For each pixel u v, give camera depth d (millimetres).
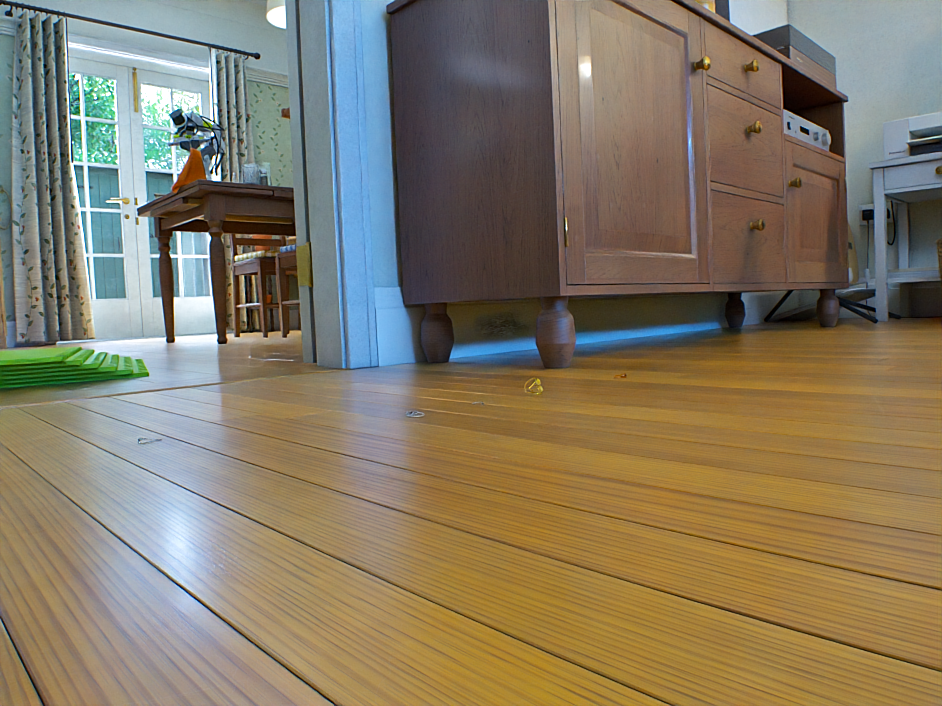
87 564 316
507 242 1226
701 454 492
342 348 1380
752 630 227
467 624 243
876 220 2446
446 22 1298
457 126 1298
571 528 344
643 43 1322
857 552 289
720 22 1529
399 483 450
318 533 352
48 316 4339
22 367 1241
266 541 343
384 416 742
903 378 851
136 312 5024
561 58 1140
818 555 289
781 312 2916
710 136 1519
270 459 541
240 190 3081
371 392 968
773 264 1774
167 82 5142
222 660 222
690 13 1453
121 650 230
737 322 2453
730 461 467
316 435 641
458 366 1339
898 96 2711
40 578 299
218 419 769
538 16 1132
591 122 1206
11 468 540
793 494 381
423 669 213
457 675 209
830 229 2095
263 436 647
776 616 236
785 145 1830
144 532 363
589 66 1201
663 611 245
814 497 373
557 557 305
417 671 212
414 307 1486
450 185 1325
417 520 368
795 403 698
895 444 488
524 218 1191
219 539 348
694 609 245
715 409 686
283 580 291
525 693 197
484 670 211
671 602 252
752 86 1678
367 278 1398
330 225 1375
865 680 191
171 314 3618
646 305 2144
